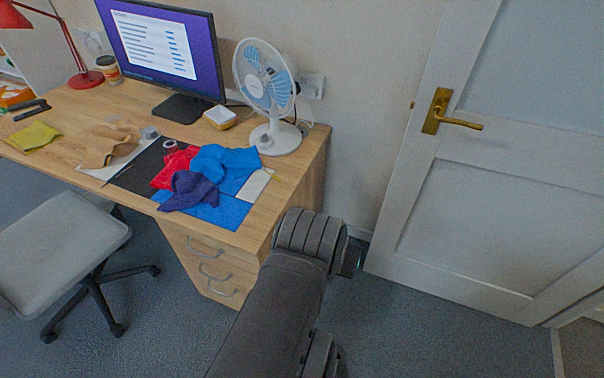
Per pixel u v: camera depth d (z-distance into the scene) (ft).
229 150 3.699
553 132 2.542
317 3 3.169
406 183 3.517
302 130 4.076
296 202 3.713
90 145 3.738
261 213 3.133
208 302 4.919
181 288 5.080
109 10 3.675
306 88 3.791
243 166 3.530
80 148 3.841
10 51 4.411
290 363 0.677
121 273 4.902
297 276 0.823
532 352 4.414
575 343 4.495
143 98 4.640
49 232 4.037
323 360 1.193
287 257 0.869
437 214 3.742
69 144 3.896
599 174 2.644
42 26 4.678
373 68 3.406
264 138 3.700
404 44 3.107
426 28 2.930
